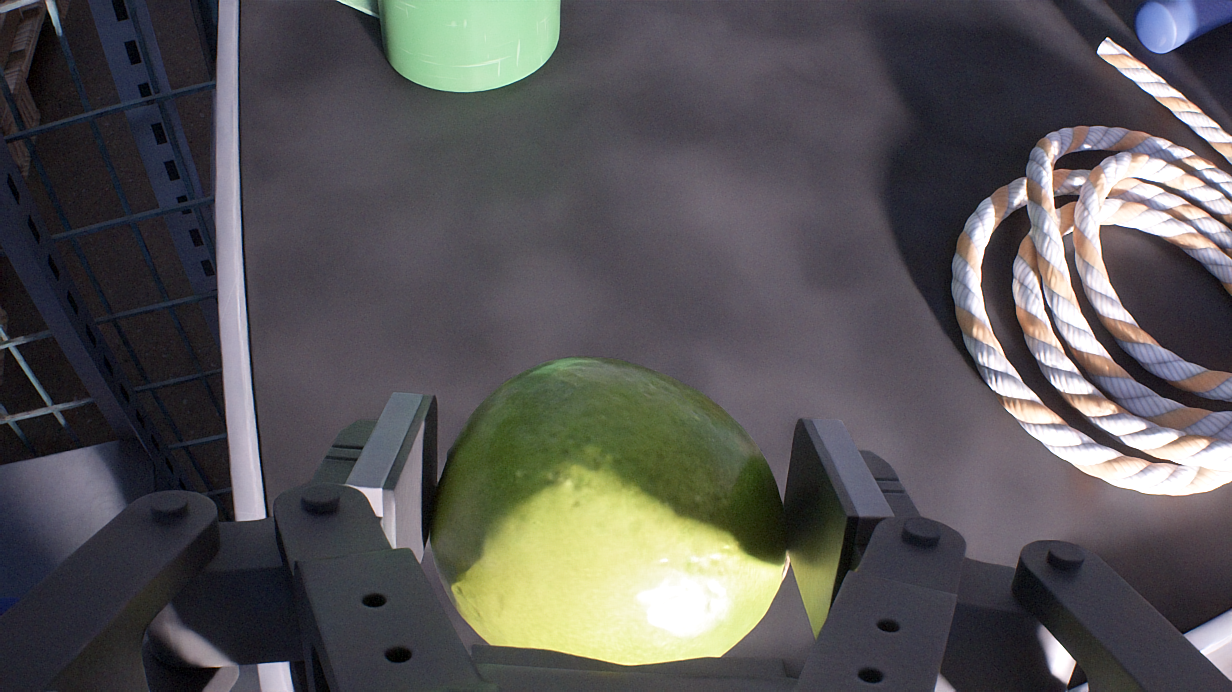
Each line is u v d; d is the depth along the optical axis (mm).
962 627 116
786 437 322
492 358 331
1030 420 324
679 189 381
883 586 100
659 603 138
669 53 429
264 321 332
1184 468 313
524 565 137
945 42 454
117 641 88
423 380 324
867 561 115
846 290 359
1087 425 334
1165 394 344
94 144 1687
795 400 331
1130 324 349
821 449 148
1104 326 356
